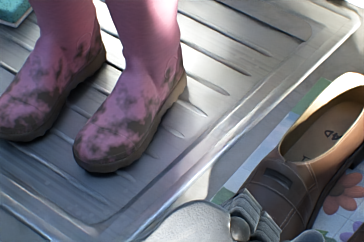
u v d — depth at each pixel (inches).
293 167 45.42
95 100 54.36
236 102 53.06
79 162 50.37
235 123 51.72
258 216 25.20
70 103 54.27
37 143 52.71
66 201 49.84
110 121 50.52
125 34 49.45
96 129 50.40
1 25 59.45
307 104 51.95
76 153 50.37
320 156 45.87
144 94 50.73
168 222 24.01
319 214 47.15
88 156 49.76
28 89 52.67
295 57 54.47
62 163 51.57
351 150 47.77
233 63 55.07
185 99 53.64
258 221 25.38
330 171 46.94
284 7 57.30
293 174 45.36
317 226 46.71
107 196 49.76
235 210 24.47
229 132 51.33
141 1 47.27
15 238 48.45
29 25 59.16
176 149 51.32
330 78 53.24
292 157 48.48
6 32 58.97
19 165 51.81
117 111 50.70
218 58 55.30
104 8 59.43
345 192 47.85
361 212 46.96
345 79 48.82
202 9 58.37
